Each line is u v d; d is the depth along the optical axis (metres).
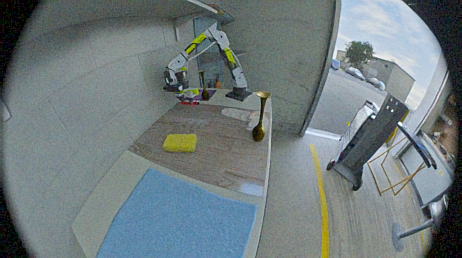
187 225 0.240
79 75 0.179
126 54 0.328
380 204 0.656
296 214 0.902
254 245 0.205
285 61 1.163
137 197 0.280
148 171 0.352
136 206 0.259
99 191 0.271
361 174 0.880
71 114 0.184
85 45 0.157
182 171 0.361
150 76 0.493
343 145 1.263
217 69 1.242
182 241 0.209
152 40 0.420
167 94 0.651
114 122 0.364
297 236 0.747
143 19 0.318
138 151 0.424
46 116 0.099
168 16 0.409
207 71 1.034
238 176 0.347
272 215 0.931
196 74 0.903
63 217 0.121
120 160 0.387
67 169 0.176
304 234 0.746
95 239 0.150
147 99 0.516
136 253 0.164
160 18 0.397
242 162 0.384
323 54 0.927
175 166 0.375
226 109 0.635
